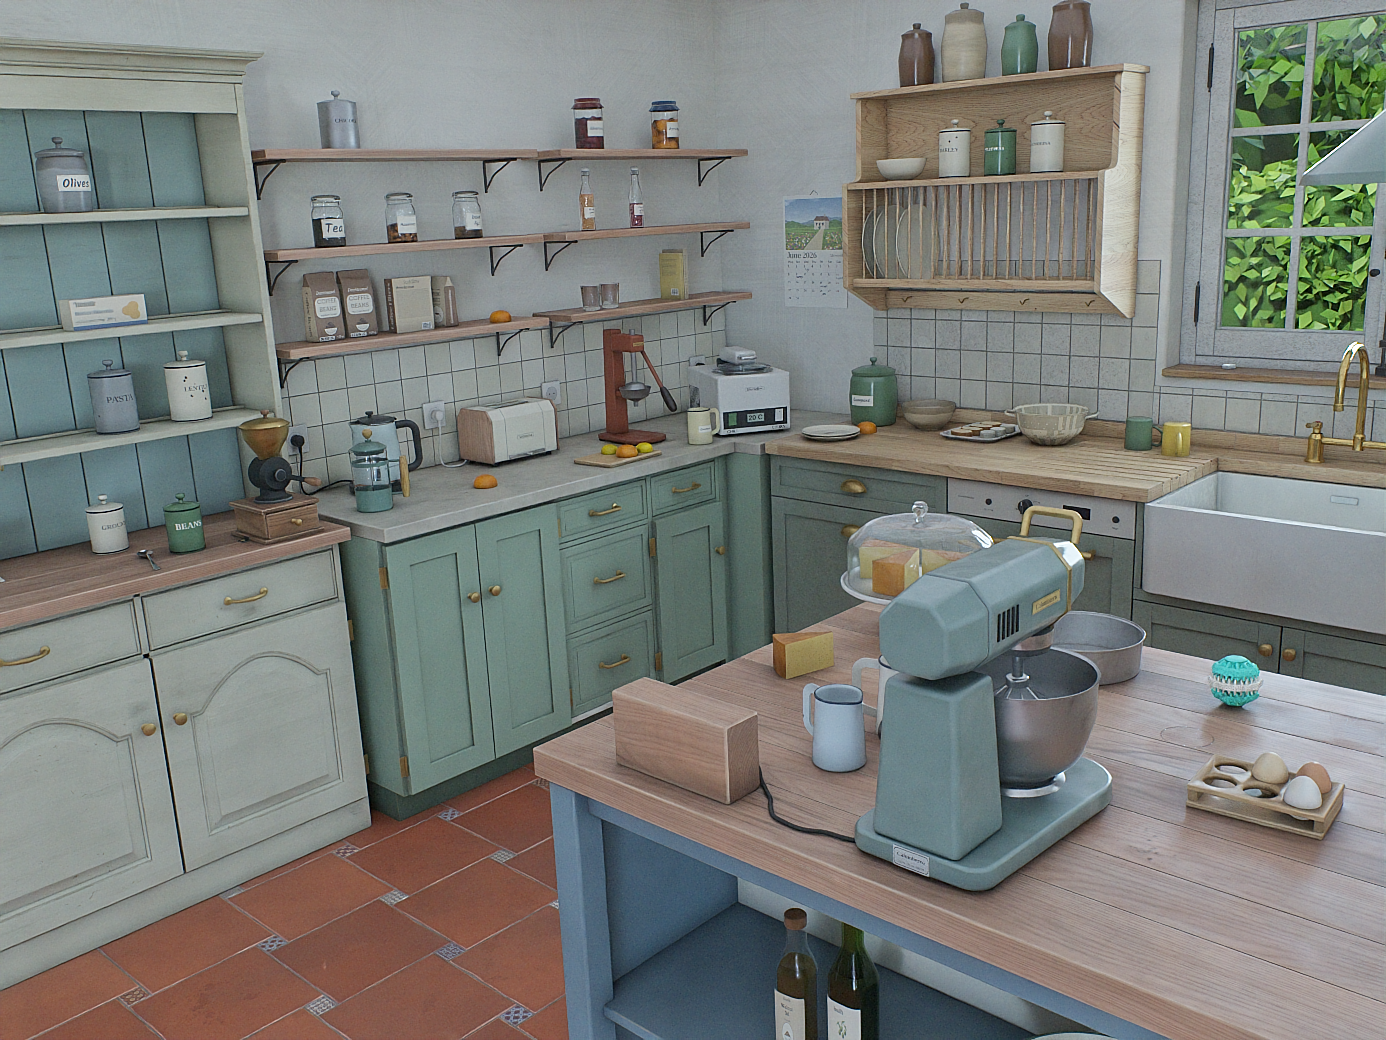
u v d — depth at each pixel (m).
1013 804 1.588
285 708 3.350
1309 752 1.775
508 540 3.716
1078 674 1.671
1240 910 1.400
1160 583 3.412
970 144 4.219
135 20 3.292
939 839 1.464
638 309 4.479
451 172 4.081
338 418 3.874
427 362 4.087
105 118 3.244
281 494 3.319
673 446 4.319
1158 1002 1.263
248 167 3.300
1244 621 3.311
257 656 3.268
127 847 3.080
